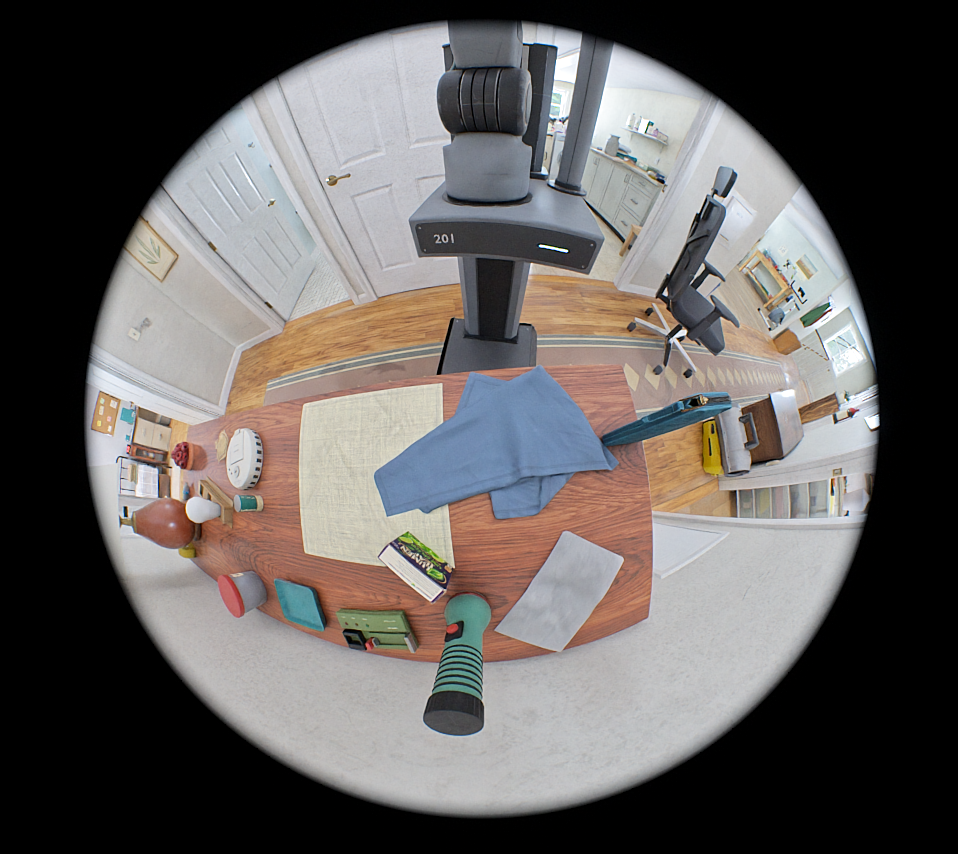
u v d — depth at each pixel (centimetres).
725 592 16.6
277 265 111.4
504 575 26.2
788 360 142.2
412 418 32.5
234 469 26.2
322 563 25.8
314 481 29.7
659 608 24.1
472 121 11.3
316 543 26.7
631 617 22.4
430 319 134.2
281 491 29.0
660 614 22.3
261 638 14.1
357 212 73.5
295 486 29.4
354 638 21.0
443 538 27.7
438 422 32.3
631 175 100.3
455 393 33.6
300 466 30.3
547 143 163.3
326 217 67.9
